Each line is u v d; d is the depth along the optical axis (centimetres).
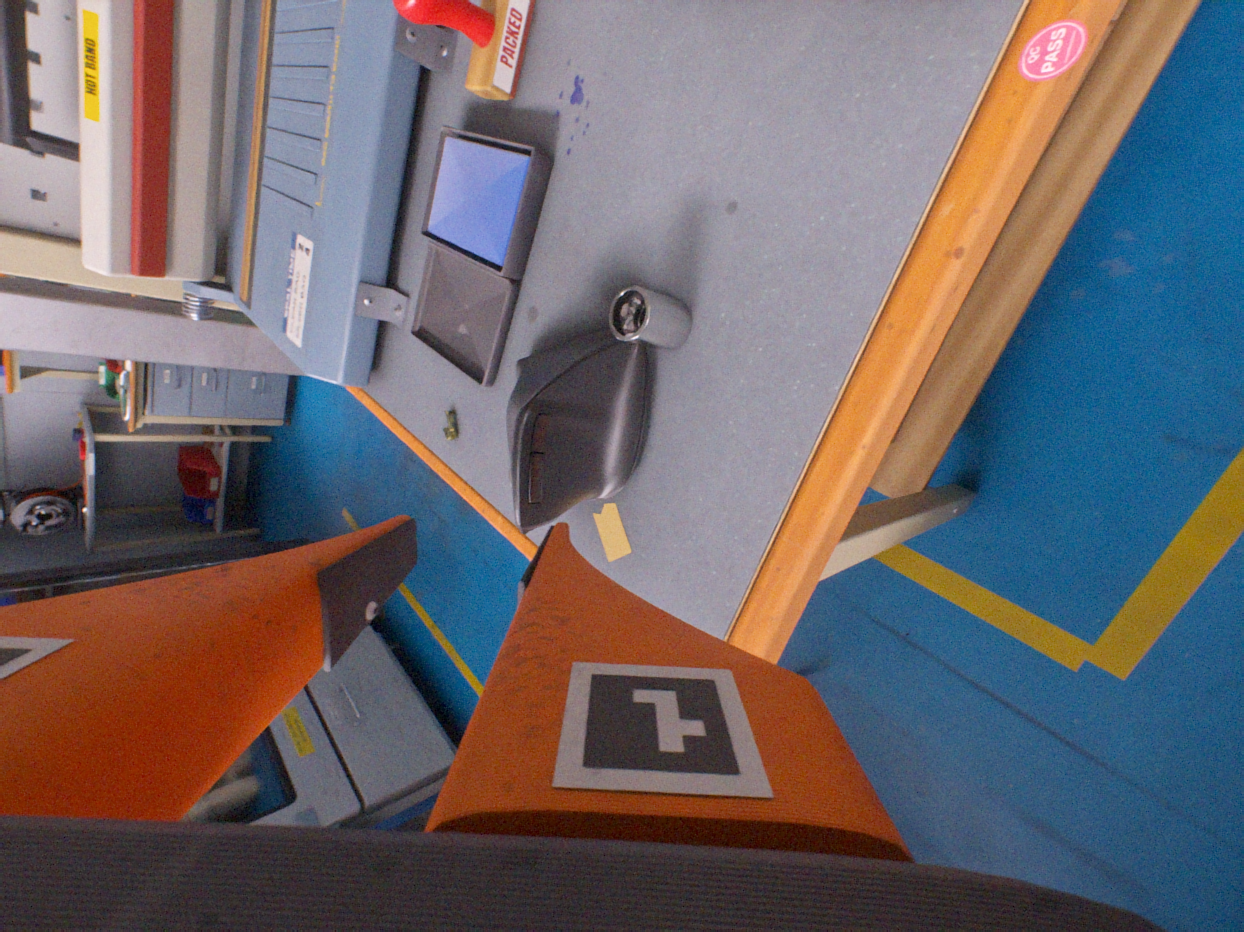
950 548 92.6
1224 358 71.2
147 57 44.4
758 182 22.9
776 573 22.9
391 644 237.1
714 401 24.7
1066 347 81.6
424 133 41.0
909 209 19.1
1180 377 73.9
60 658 5.9
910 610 97.1
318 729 174.9
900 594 98.1
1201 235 72.2
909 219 19.1
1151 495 76.1
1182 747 75.0
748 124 23.1
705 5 24.4
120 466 327.6
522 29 31.9
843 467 20.9
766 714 5.5
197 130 51.0
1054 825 84.6
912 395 21.3
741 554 24.0
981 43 17.6
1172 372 74.4
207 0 48.0
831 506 21.4
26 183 51.2
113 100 44.0
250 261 53.4
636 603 8.0
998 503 87.9
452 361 38.3
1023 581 86.1
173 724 6.2
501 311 34.8
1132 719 78.2
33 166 51.0
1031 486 85.0
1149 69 63.0
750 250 23.3
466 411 38.5
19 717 5.1
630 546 28.4
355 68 37.8
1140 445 76.7
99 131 44.4
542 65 31.8
